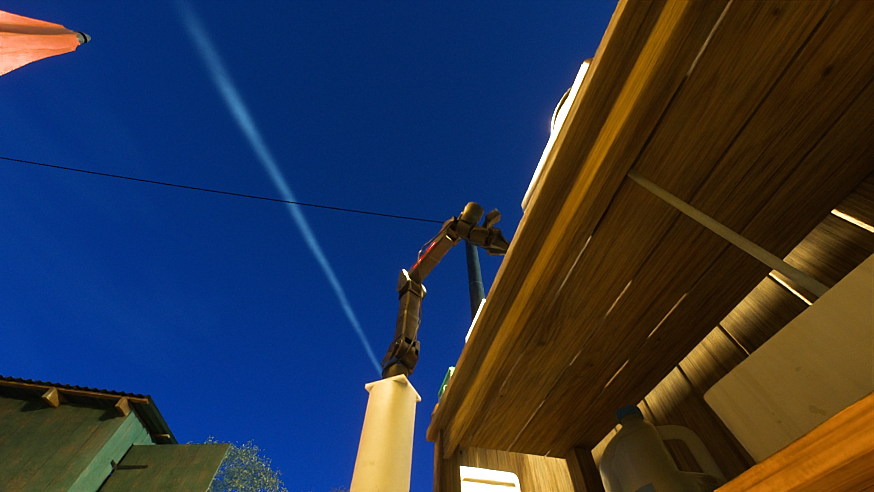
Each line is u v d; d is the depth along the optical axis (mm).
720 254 637
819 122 501
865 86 480
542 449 1023
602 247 618
